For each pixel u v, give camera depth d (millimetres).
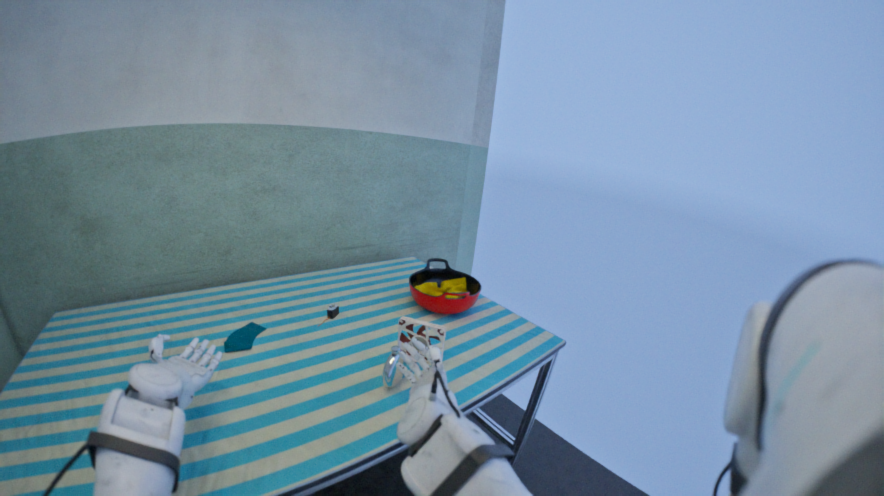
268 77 897
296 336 779
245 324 781
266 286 1023
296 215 1145
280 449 443
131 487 138
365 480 1046
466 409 632
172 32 615
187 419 433
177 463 199
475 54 1443
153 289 828
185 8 607
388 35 1124
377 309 991
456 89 1446
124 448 159
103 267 676
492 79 1574
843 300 52
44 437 216
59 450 220
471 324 970
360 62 1097
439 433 316
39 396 274
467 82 1474
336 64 1039
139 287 788
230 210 964
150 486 156
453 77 1409
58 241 532
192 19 641
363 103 1172
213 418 459
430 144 1459
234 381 569
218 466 369
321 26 941
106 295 698
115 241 694
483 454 272
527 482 1105
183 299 826
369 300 1042
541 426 1432
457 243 1802
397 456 1190
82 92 473
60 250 543
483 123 1638
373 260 1458
